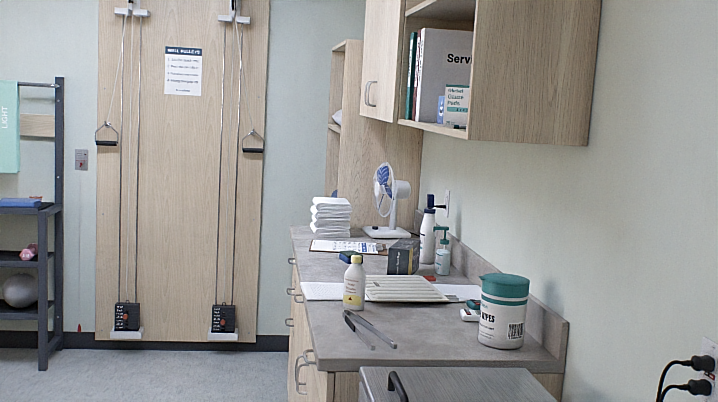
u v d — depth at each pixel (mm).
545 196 2038
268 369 4133
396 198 3371
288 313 4404
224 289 4195
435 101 2364
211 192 4218
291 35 4171
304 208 4325
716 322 1261
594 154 1750
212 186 4214
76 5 3997
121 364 4070
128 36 4035
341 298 2280
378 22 3035
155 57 4070
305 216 4332
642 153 1530
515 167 2286
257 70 4153
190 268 4266
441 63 2349
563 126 1770
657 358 1441
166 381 3875
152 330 4289
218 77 4130
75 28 4014
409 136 3572
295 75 4206
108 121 4087
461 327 2084
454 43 2345
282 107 4223
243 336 4366
